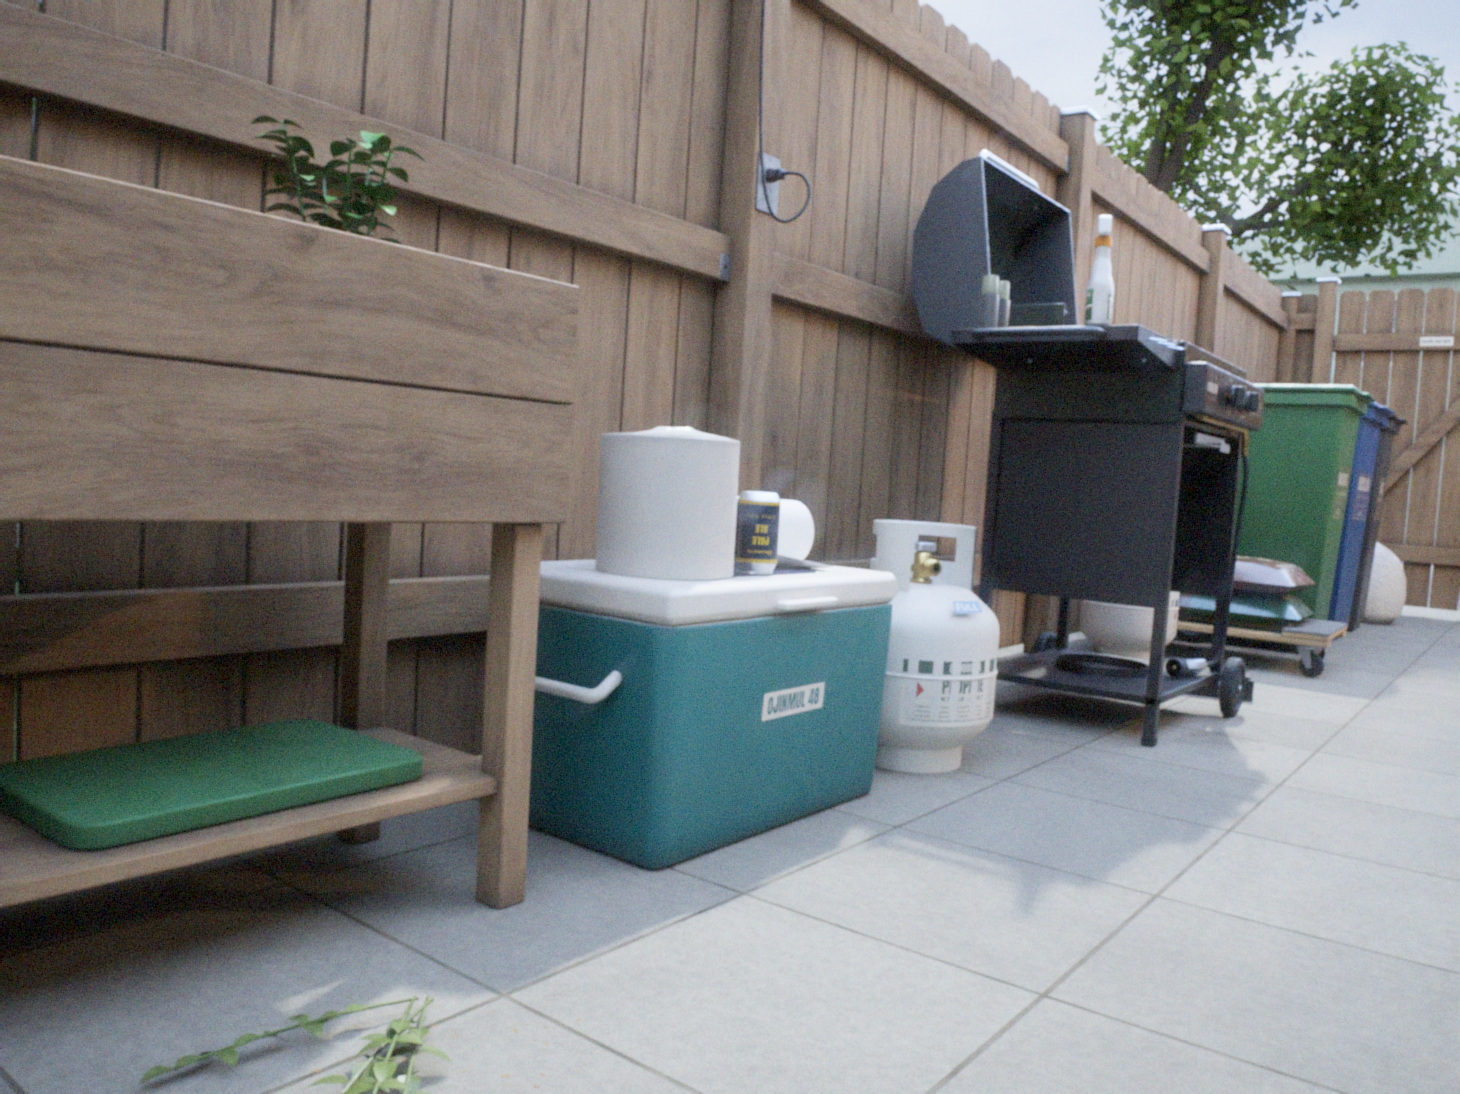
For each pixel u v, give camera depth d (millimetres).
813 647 1684
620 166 2020
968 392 3212
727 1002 1111
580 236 1903
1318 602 4035
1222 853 1675
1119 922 1379
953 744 2060
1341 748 2470
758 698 1586
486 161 1730
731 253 2232
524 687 1305
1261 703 2993
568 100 1905
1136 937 1333
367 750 1273
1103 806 1902
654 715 1440
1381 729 2715
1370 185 11018
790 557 1767
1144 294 4380
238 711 1526
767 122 2215
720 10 2200
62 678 1336
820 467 2632
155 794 1058
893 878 1496
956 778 2036
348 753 1255
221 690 1504
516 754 1304
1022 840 1691
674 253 2098
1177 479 2348
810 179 2495
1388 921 1419
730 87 2229
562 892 1375
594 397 2021
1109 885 1511
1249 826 1825
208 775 1132
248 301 975
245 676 1533
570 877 1427
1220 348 5350
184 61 1346
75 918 1190
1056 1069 1011
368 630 1474
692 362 2229
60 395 858
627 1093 933
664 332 2156
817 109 2493
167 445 930
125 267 888
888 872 1518
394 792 1213
